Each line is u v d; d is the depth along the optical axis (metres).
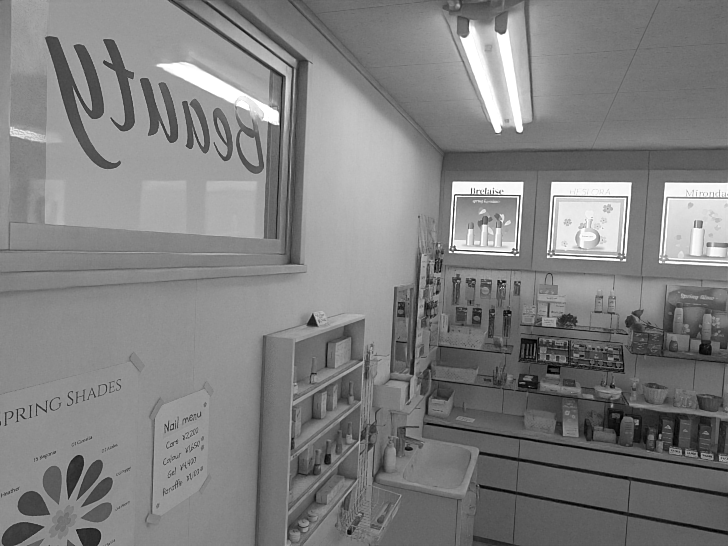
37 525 0.755
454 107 2.380
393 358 2.537
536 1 1.355
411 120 2.586
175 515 1.056
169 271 0.960
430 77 1.986
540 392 3.483
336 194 1.759
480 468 3.287
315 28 1.527
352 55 1.780
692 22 1.431
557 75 1.898
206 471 1.144
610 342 3.328
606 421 3.358
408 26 1.544
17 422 0.716
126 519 0.923
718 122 2.418
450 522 2.265
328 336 1.747
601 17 1.427
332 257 1.760
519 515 3.219
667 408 2.988
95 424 0.844
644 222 3.078
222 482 1.211
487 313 3.579
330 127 1.676
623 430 3.044
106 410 0.864
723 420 3.147
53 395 0.767
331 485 1.759
